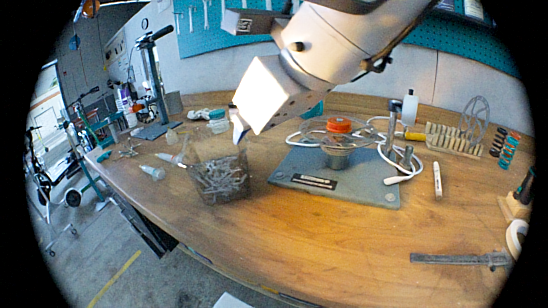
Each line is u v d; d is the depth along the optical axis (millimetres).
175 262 1131
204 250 277
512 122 386
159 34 499
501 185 279
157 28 892
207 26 712
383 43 129
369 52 134
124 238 1272
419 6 84
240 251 267
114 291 834
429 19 399
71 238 1151
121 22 4535
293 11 557
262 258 255
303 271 233
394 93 628
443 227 244
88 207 1594
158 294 898
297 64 172
